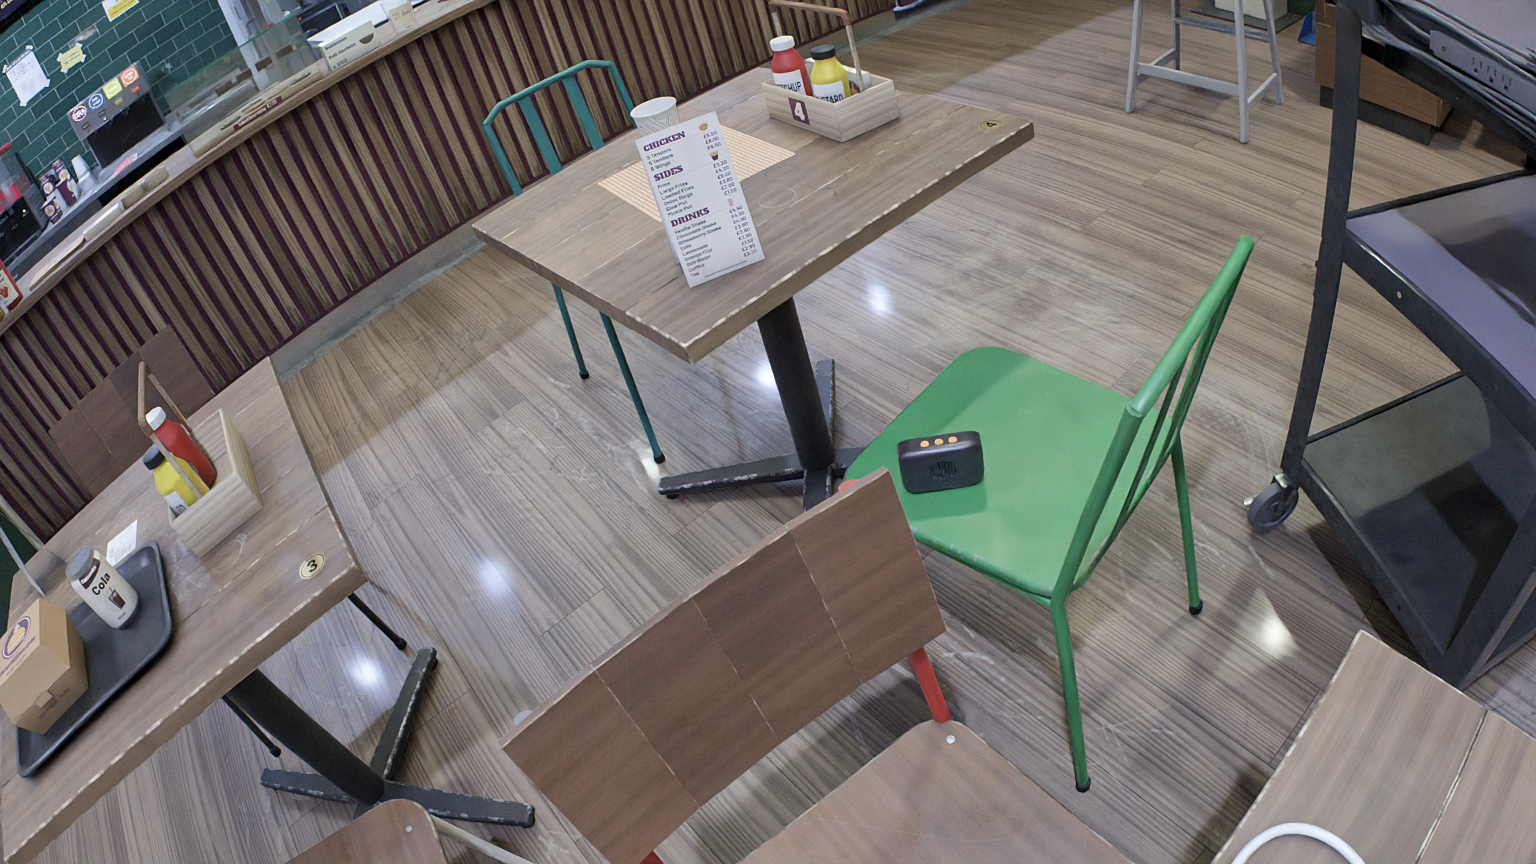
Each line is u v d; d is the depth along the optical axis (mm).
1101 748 1298
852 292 2337
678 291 1113
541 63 2993
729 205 1070
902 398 1993
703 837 1365
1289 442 1348
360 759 1468
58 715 835
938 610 817
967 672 1467
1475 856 401
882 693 1482
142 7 3462
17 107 3185
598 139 1982
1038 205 2450
